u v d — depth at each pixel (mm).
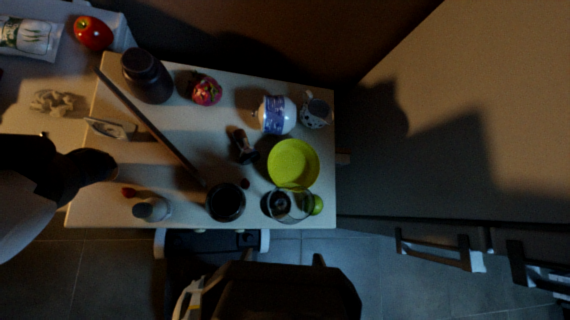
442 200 597
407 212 710
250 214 589
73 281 1174
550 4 420
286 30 821
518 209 440
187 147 579
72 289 1167
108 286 1210
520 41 461
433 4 704
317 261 231
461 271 1860
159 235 1155
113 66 568
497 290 1923
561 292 389
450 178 581
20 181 230
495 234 474
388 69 858
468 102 552
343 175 1129
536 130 424
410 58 752
